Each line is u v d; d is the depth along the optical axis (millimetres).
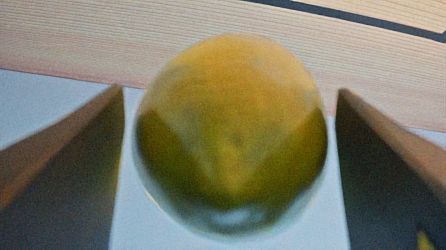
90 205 79
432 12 407
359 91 607
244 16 447
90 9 449
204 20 460
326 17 436
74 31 499
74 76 636
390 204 74
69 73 626
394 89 590
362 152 88
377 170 80
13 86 621
